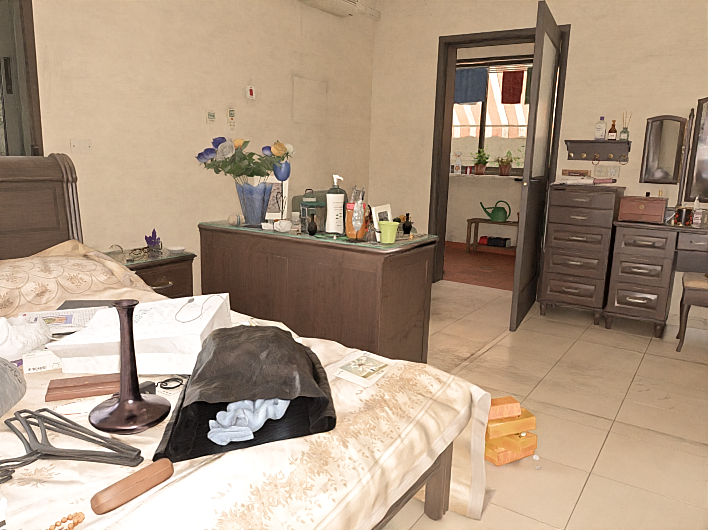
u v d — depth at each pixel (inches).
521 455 84.93
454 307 171.82
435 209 197.03
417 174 198.80
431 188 196.01
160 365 62.89
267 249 102.64
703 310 156.46
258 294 105.64
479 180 273.97
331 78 182.95
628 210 147.36
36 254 101.53
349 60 189.92
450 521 70.46
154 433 50.83
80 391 57.32
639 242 145.10
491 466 83.40
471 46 190.21
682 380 119.36
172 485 39.89
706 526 71.14
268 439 45.32
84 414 53.82
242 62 149.70
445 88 190.22
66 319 77.96
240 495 41.41
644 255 146.95
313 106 177.13
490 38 177.75
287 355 50.25
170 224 137.13
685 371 124.66
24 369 62.97
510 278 216.96
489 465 83.66
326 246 95.08
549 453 87.67
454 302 177.83
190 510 38.81
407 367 65.60
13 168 99.60
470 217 279.33
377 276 90.30
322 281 96.73
